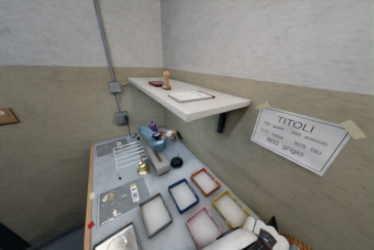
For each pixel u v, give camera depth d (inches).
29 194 33.58
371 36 9.13
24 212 34.64
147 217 19.80
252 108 17.98
